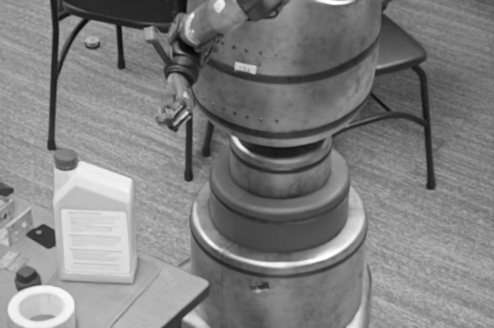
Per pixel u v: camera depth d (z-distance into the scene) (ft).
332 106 9.502
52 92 13.847
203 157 14.057
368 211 13.362
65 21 16.221
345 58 9.340
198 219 10.538
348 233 10.415
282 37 9.080
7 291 8.626
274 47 9.116
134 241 8.621
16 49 15.710
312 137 9.616
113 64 15.469
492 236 13.068
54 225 9.157
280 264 10.134
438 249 12.908
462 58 15.625
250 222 10.139
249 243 10.249
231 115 9.550
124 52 15.675
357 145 14.246
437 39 15.954
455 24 16.231
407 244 12.964
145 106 14.796
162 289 8.652
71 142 14.252
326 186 10.267
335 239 10.357
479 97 14.984
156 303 8.547
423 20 16.300
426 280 12.553
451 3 16.630
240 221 10.184
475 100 14.936
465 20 16.307
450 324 12.085
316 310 10.423
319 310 10.437
